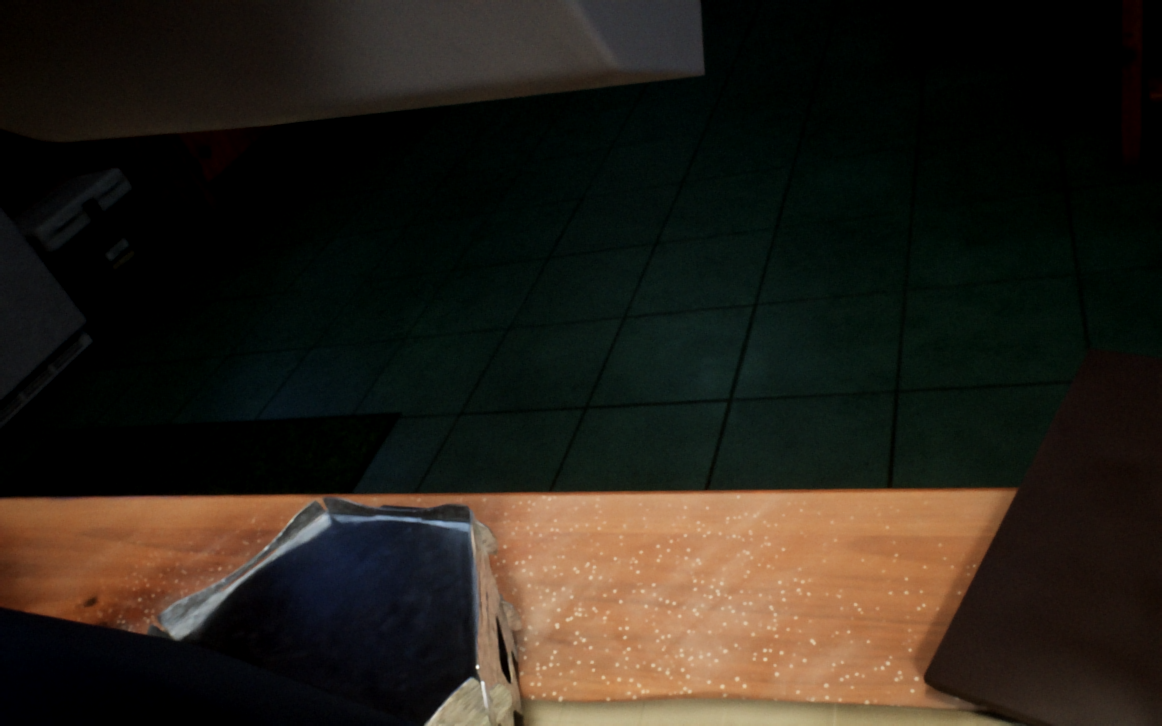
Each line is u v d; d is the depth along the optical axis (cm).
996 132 229.5
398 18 5.8
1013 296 180.3
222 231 359.2
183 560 45.4
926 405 165.3
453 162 335.4
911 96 258.8
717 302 211.7
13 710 7.0
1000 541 30.2
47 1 6.2
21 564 49.9
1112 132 212.7
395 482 198.9
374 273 284.2
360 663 27.7
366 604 29.6
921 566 31.4
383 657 27.6
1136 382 33.6
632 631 33.2
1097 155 207.6
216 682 8.5
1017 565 29.3
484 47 6.0
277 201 365.3
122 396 275.1
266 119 8.8
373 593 29.9
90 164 382.9
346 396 233.2
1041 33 262.5
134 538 48.2
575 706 31.4
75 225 335.4
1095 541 29.0
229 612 31.6
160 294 329.2
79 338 306.5
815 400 175.8
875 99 264.9
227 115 8.1
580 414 196.2
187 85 7.5
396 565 30.6
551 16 5.4
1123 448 31.5
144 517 49.5
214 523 46.9
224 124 9.1
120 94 8.0
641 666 32.0
